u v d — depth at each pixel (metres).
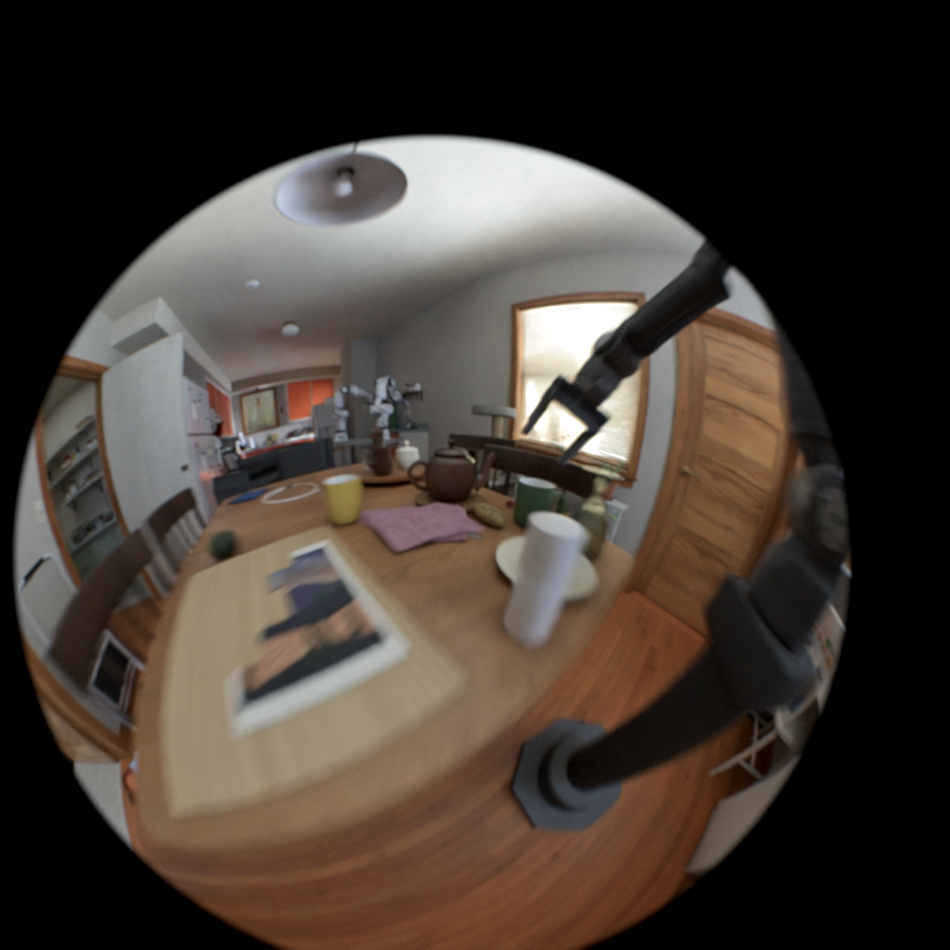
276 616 0.260
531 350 1.322
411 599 0.305
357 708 0.174
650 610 1.186
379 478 0.712
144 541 0.267
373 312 1.906
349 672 0.203
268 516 0.570
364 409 3.573
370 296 1.493
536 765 0.562
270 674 0.188
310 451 1.393
